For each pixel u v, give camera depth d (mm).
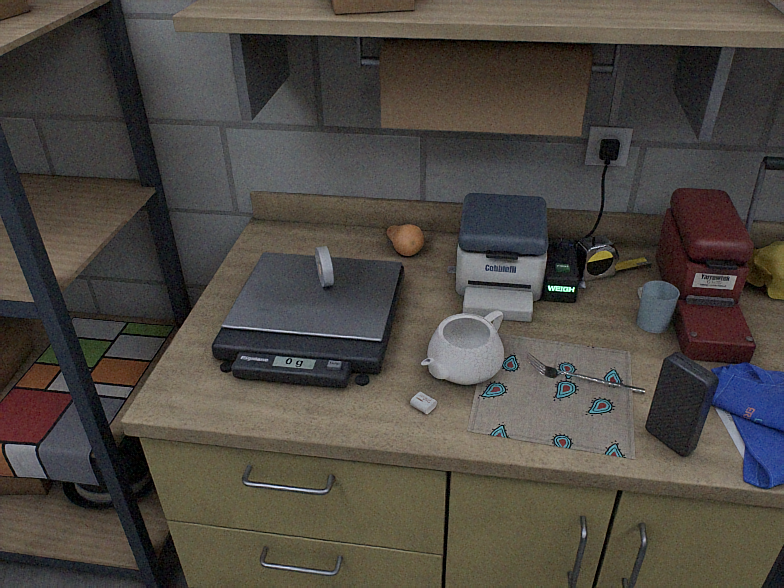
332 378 1147
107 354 1773
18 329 1751
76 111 1570
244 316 1253
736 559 1100
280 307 1274
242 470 1163
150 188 1605
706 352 1195
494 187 1519
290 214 1615
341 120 1484
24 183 1637
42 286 1237
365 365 1172
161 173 1630
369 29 1085
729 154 1397
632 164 1441
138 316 1908
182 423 1108
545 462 1031
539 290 1341
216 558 1332
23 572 1897
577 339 1262
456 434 1079
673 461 1029
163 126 1558
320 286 1326
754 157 1393
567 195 1503
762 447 1037
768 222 1453
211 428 1098
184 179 1630
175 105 1523
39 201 1562
